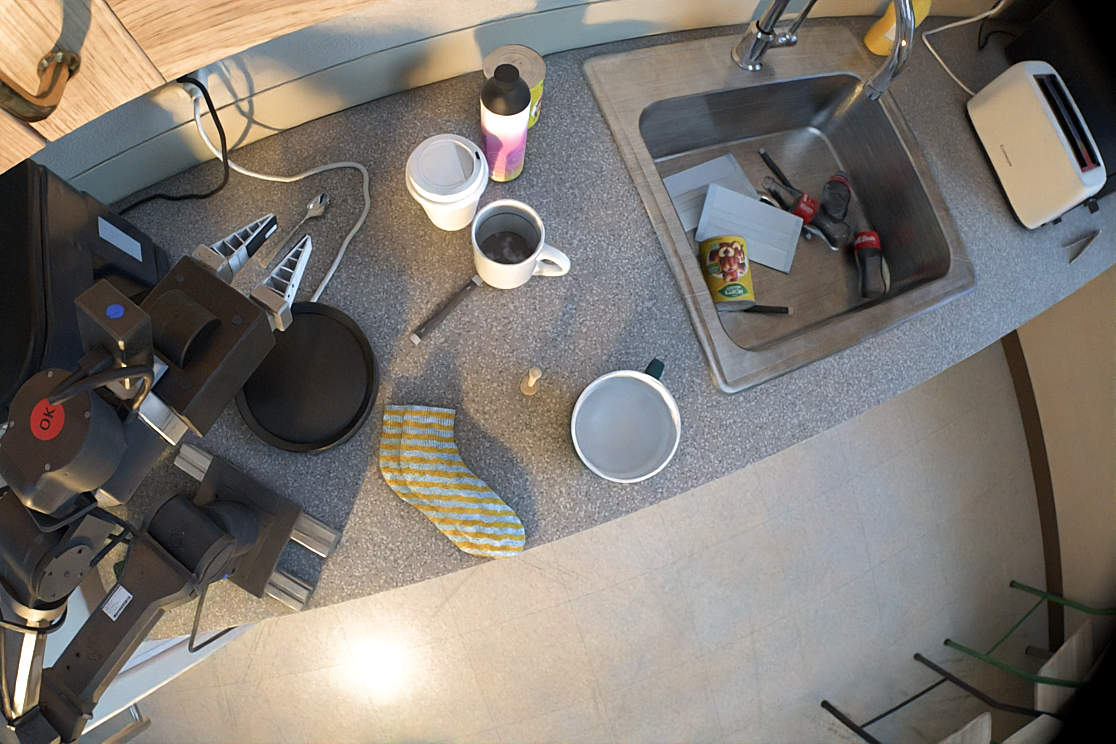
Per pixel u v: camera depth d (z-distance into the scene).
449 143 0.646
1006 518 1.540
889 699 1.444
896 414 1.616
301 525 0.667
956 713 1.411
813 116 0.944
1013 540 1.524
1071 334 1.288
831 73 0.811
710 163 0.956
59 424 0.260
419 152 0.643
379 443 0.714
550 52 0.804
